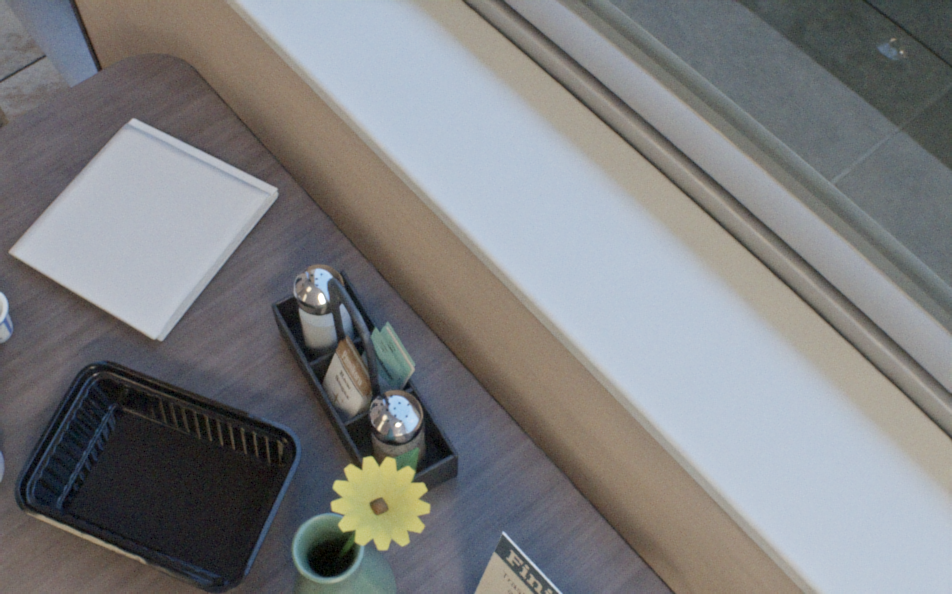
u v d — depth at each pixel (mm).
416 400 605
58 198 762
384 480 453
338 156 839
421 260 820
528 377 775
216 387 698
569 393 725
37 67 1846
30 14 1913
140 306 714
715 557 680
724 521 635
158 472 664
